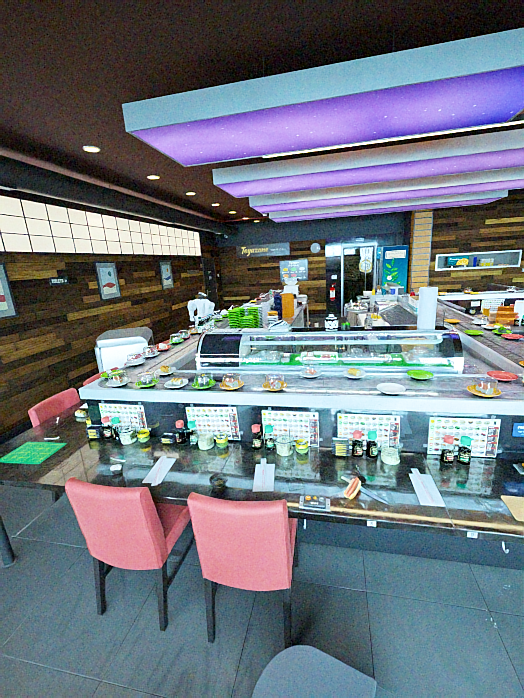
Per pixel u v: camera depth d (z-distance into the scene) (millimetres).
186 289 7955
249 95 1919
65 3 1454
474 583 1754
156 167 3872
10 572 1991
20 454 1967
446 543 1863
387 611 1642
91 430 2076
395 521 1306
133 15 1546
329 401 1756
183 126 2114
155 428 2078
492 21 1738
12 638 1625
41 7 1467
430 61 1701
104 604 1721
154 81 2099
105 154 3342
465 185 4606
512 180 4462
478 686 1339
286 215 6623
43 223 4005
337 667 1086
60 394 2640
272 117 2063
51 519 2403
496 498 1393
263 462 1735
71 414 2492
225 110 1967
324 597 1729
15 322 3707
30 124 2584
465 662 1420
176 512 1786
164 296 6928
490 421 1615
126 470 1749
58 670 1483
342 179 3807
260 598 1744
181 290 7697
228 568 1417
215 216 8006
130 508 1430
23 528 2333
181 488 1579
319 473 1627
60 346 4306
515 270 7694
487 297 5297
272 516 1282
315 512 1378
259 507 1285
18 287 3746
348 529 1978
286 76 1854
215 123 2099
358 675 1061
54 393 4215
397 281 8431
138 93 2229
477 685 1343
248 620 1641
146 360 2679
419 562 1892
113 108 2413
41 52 1762
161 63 1920
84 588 1861
